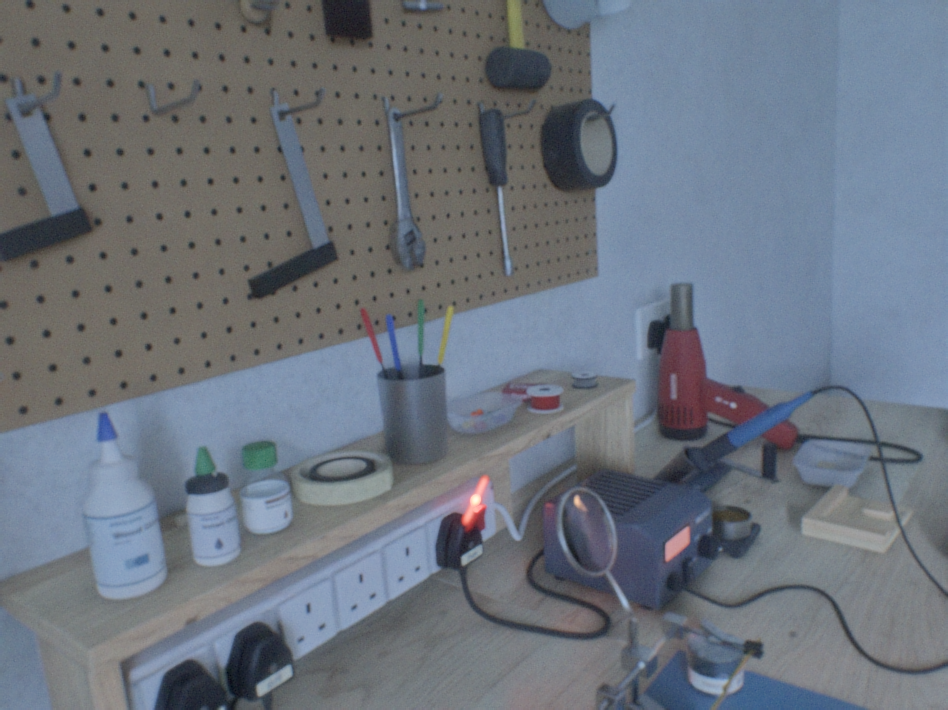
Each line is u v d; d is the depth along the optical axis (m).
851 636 0.694
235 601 0.555
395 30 0.810
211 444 0.705
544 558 0.841
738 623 0.734
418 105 0.846
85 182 0.576
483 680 0.675
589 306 1.209
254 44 0.679
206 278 0.662
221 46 0.654
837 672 0.652
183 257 0.644
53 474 0.596
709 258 1.564
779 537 0.899
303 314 0.747
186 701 0.513
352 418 0.838
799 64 1.916
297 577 0.636
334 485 0.668
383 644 0.739
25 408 0.556
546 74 0.948
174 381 0.647
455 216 0.909
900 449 1.140
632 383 1.009
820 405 1.375
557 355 1.148
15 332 0.546
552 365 1.140
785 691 0.629
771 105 1.779
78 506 0.613
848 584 0.788
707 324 1.584
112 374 0.604
